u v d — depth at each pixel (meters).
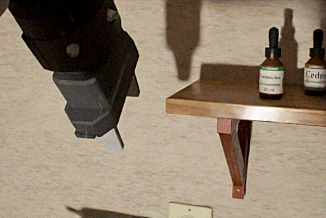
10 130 0.932
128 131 0.846
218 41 0.763
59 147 0.901
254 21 0.738
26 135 0.921
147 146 0.839
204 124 0.797
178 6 0.774
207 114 0.594
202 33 0.769
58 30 0.375
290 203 0.773
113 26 0.413
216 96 0.624
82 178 0.896
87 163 0.886
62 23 0.371
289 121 0.561
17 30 0.885
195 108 0.597
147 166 0.846
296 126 0.747
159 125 0.824
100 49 0.407
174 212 0.837
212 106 0.589
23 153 0.932
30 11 0.365
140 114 0.832
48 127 0.901
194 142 0.809
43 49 0.396
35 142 0.917
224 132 0.603
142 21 0.799
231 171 0.721
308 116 0.553
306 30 0.715
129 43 0.496
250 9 0.737
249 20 0.741
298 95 0.640
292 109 0.558
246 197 0.796
